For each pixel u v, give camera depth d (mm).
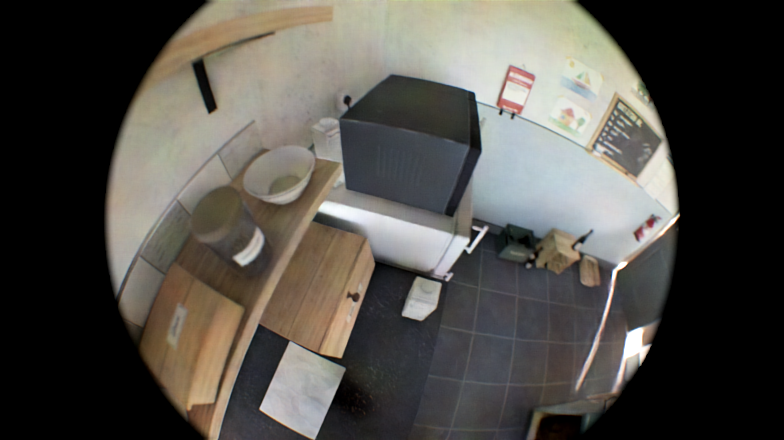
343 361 583
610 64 550
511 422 979
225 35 95
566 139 1089
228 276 279
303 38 440
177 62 69
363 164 559
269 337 594
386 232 691
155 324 143
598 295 1620
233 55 271
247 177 340
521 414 1009
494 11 676
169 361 123
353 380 548
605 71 607
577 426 610
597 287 1681
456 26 823
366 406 497
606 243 1590
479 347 1392
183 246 295
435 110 524
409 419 476
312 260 589
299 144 653
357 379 551
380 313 692
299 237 357
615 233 1443
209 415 137
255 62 338
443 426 1016
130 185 157
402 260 813
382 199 664
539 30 654
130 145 138
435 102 561
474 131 477
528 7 573
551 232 1721
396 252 776
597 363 1151
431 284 543
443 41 919
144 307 188
